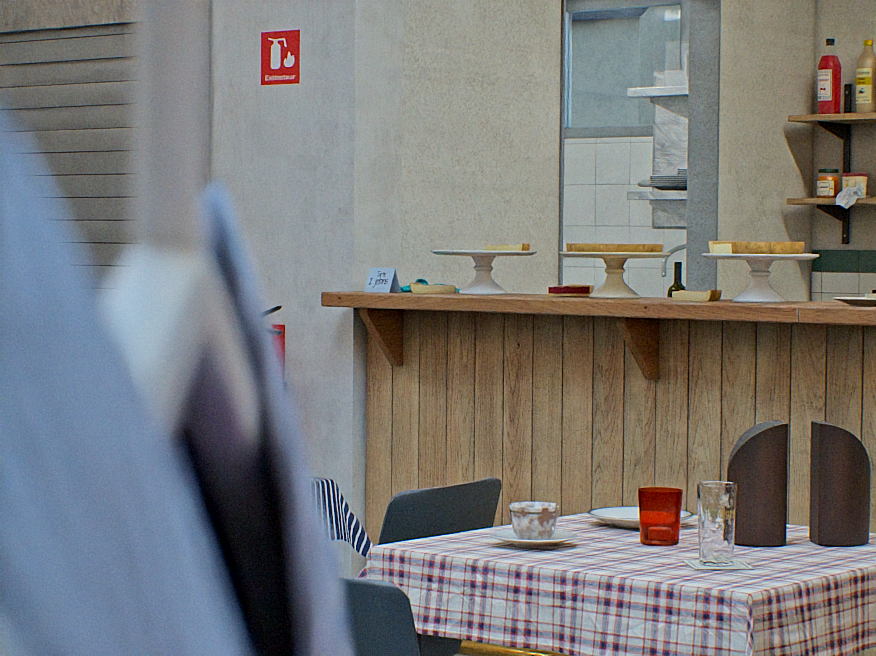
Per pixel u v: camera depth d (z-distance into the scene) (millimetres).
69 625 112
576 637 3344
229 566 362
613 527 3877
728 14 7518
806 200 7726
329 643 261
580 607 3342
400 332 6020
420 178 6280
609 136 10937
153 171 193
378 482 6099
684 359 5458
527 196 6673
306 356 6190
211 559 343
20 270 124
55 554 115
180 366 173
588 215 10936
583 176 10949
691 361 5445
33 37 6921
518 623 3413
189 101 194
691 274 7549
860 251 7871
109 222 6774
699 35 7505
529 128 6670
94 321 129
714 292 5367
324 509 4593
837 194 7816
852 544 3653
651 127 10779
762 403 5321
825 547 3644
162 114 193
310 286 6174
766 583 3256
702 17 7496
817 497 3664
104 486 122
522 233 6660
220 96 6377
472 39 6443
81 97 6800
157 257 189
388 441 6072
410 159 6243
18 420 117
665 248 10654
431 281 6333
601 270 10895
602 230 10885
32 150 6964
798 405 5258
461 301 5655
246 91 6311
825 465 3648
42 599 112
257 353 261
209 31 6390
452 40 6372
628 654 3277
